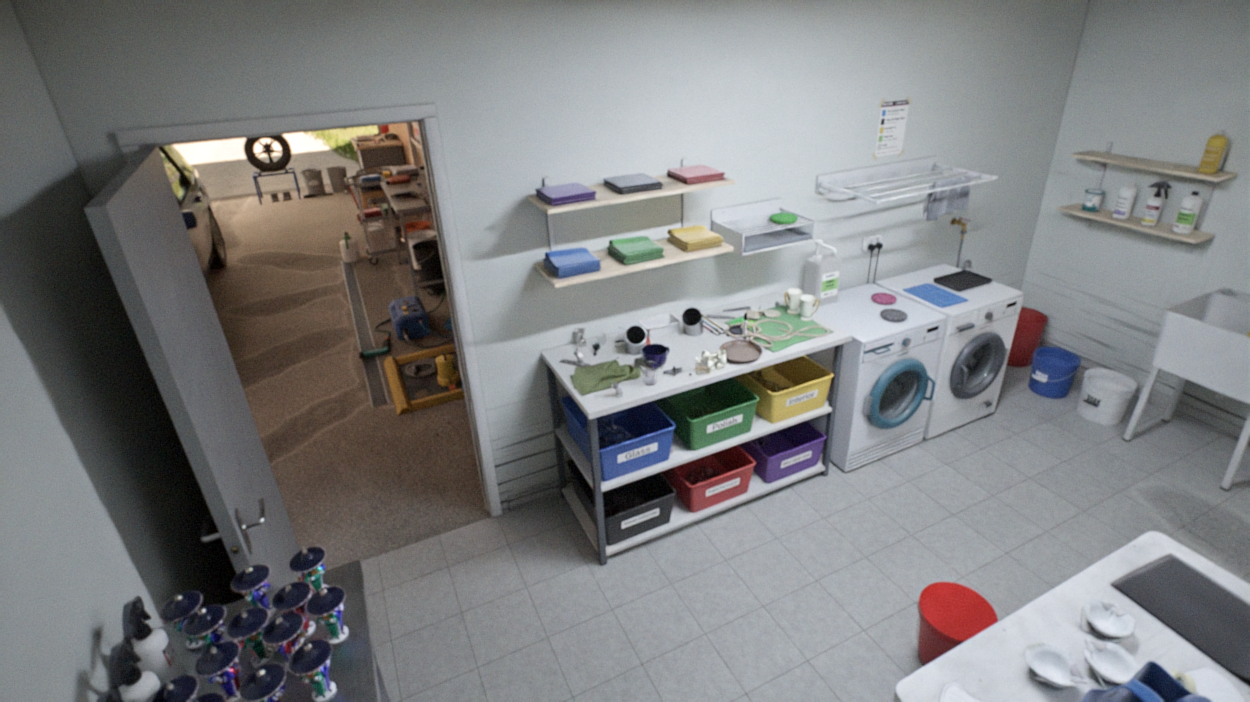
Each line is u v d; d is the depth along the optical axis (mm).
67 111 2026
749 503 3417
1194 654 1750
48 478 1464
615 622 2772
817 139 3412
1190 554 2066
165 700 1406
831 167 3528
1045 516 3260
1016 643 1800
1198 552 3013
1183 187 3729
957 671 1730
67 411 1628
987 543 3109
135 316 1538
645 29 2769
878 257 3886
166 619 1605
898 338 3343
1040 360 4183
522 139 2710
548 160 2795
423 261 5997
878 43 3354
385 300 6079
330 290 6353
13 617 1222
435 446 3963
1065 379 4143
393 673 2585
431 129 2521
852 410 3421
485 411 3127
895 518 3282
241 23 2141
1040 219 4540
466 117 2576
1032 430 3918
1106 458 3656
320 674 1504
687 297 3420
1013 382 4421
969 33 3613
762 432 3217
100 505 1682
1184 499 3336
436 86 2483
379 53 2355
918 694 1676
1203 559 2045
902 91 3552
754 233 3094
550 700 2463
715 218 3294
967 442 3832
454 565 3091
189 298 2038
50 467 1484
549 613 2824
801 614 2779
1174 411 4022
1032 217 4531
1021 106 4039
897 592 2867
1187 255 3786
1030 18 3784
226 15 2115
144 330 1558
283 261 7186
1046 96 4111
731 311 3482
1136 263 4044
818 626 2722
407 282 6483
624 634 2717
